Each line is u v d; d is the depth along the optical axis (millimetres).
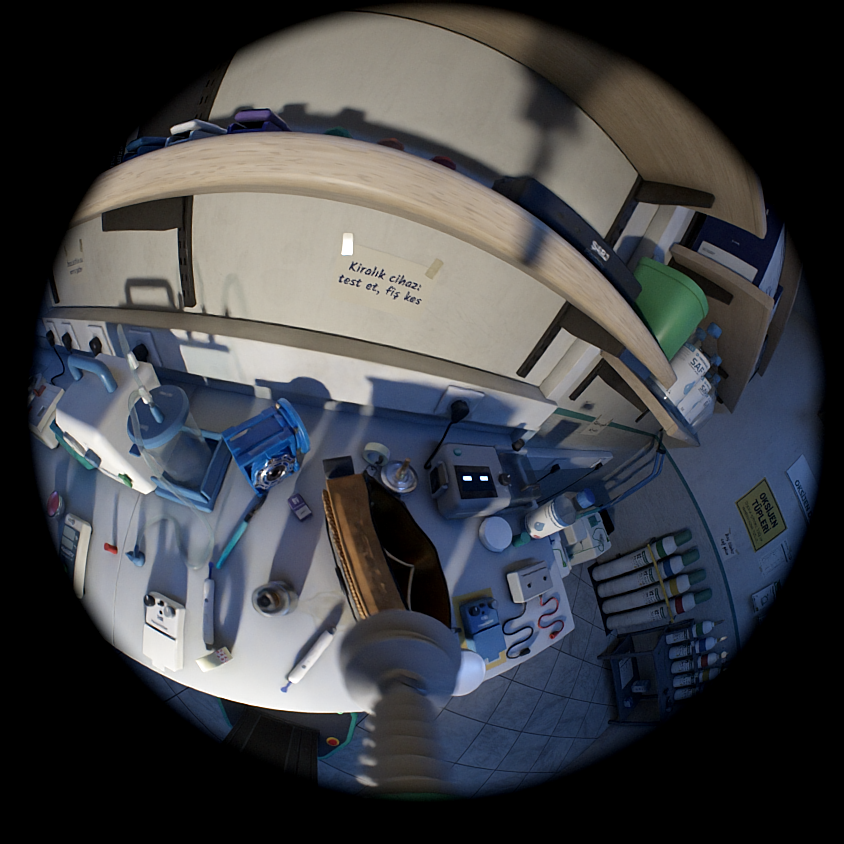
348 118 135
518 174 218
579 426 785
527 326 432
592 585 1193
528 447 813
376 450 422
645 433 1081
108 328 147
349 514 215
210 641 100
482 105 132
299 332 356
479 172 218
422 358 441
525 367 498
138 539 126
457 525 424
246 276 270
